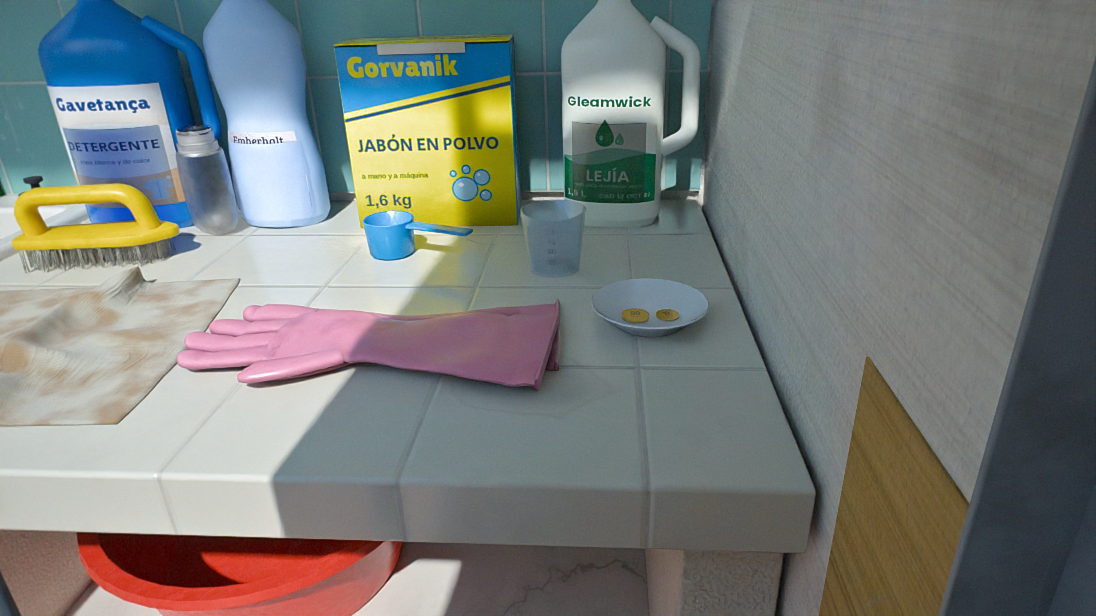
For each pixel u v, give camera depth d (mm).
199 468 439
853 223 368
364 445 457
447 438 461
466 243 794
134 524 453
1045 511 179
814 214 436
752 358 545
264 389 522
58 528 459
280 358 527
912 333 297
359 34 864
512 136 802
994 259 235
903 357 306
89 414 495
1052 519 180
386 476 428
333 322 580
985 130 241
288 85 799
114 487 441
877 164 336
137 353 575
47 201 730
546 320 576
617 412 483
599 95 763
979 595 192
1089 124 140
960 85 258
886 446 320
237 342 560
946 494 264
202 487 436
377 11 851
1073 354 161
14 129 945
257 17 768
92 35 767
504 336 555
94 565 712
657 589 690
